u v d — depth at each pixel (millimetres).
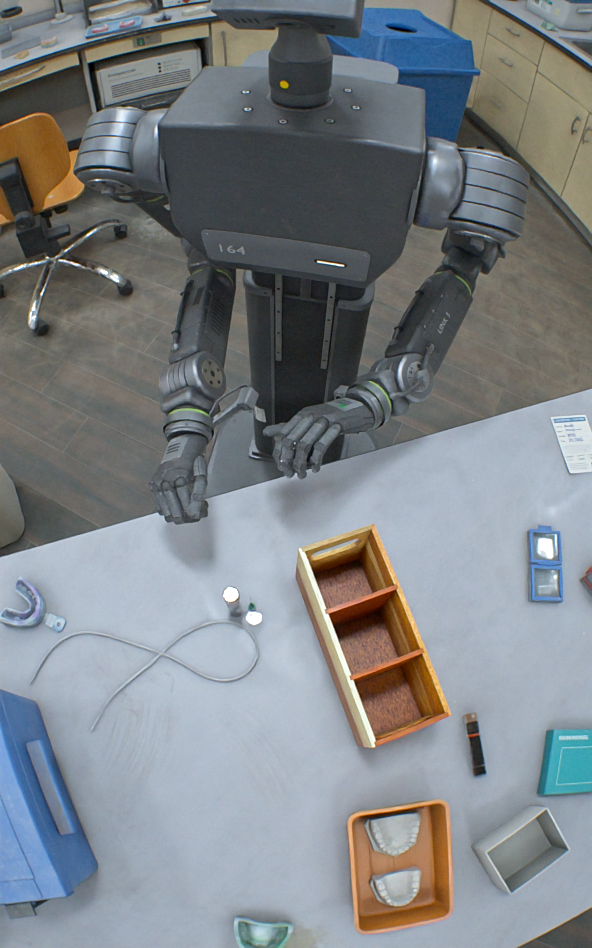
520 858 612
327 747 700
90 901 594
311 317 1016
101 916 584
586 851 606
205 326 789
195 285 836
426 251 2226
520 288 2152
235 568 803
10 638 756
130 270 2183
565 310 2110
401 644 708
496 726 703
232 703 725
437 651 751
